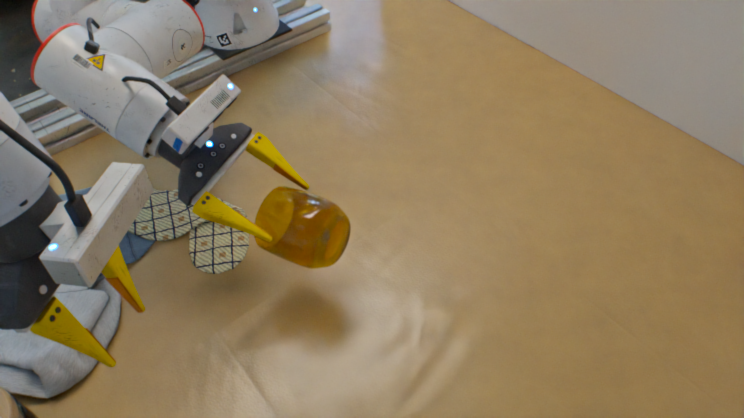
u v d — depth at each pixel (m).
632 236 0.745
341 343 0.649
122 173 0.376
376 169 0.833
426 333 0.656
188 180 0.571
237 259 0.724
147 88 0.570
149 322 0.670
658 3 0.810
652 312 0.669
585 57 0.956
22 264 0.359
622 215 0.769
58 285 0.383
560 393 0.606
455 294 0.690
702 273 0.704
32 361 0.603
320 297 0.690
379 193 0.801
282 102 0.939
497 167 0.832
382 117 0.910
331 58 1.021
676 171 0.822
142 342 0.652
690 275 0.703
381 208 0.783
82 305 0.655
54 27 0.660
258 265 0.722
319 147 0.866
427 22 1.096
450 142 0.869
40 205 0.358
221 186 0.815
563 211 0.775
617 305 0.676
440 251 0.733
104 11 0.641
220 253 0.727
